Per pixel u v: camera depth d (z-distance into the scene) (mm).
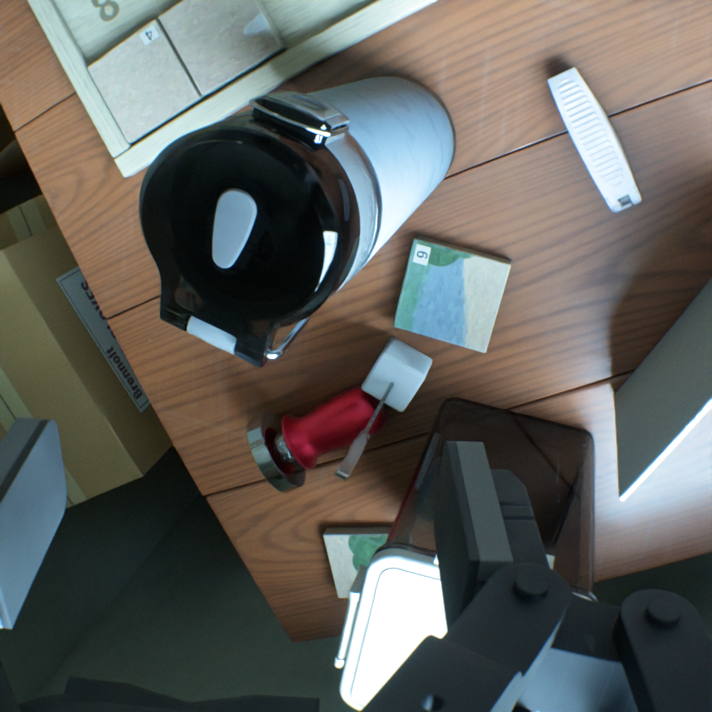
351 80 491
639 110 454
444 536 144
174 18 487
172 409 619
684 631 103
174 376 607
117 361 851
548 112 469
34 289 780
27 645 949
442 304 521
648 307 497
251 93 497
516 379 539
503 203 497
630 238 484
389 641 404
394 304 541
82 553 1099
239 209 265
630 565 570
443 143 438
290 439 550
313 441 551
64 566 1059
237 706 92
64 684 932
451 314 522
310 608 661
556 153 477
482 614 106
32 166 571
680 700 91
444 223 512
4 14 530
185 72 500
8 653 916
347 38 469
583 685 108
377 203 304
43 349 788
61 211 579
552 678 109
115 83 513
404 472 588
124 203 563
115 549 1163
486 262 503
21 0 523
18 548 130
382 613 398
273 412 596
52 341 781
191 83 502
